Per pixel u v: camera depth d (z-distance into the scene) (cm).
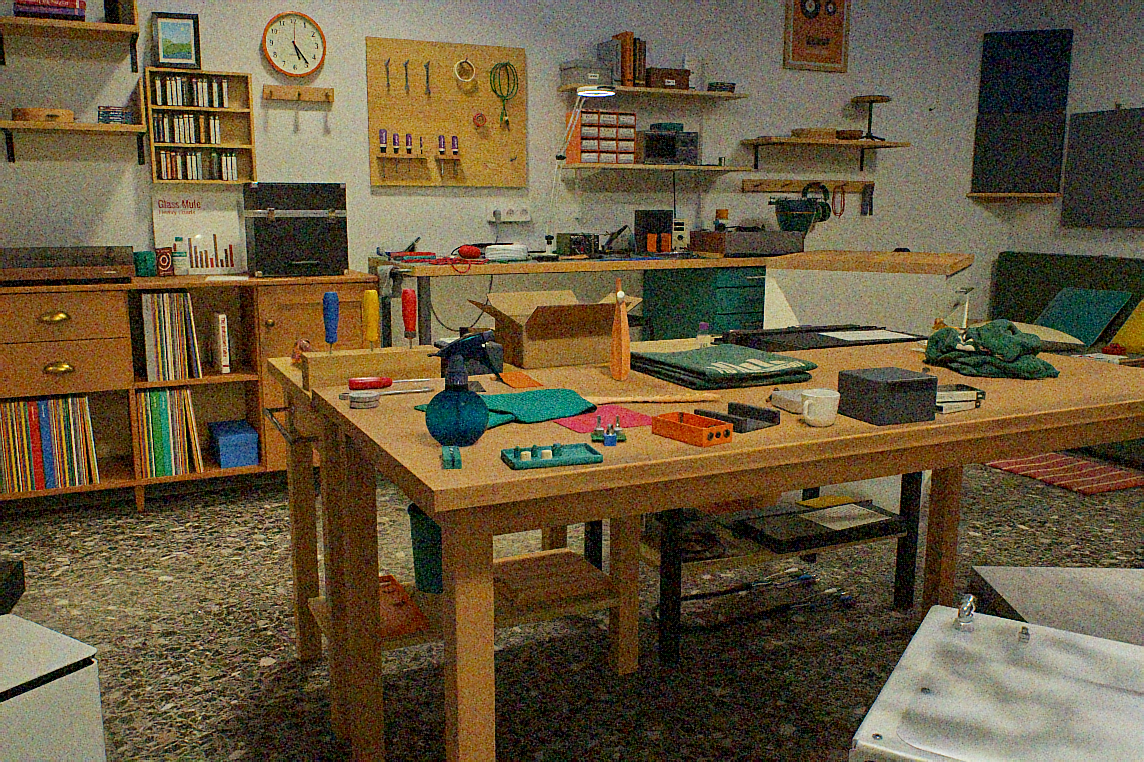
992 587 279.7
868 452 154.8
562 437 151.8
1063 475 415.0
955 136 555.5
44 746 142.8
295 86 395.8
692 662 247.7
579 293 469.7
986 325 206.8
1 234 363.0
